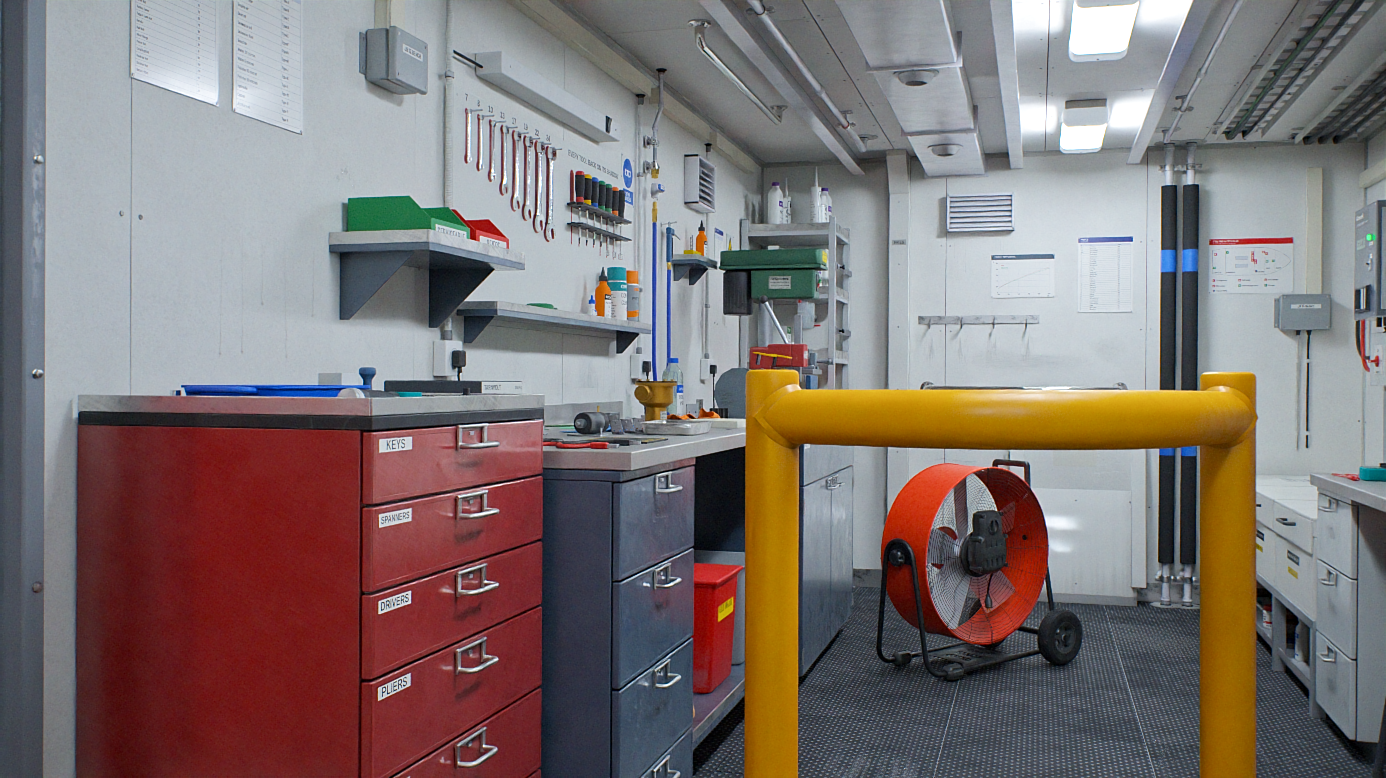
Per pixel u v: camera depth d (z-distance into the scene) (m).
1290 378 5.710
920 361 6.175
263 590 1.747
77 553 1.835
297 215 2.393
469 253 2.606
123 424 1.812
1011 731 3.677
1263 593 5.740
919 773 3.275
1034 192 6.023
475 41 3.143
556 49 3.669
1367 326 5.588
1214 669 1.837
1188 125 5.382
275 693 1.742
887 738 3.595
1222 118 5.237
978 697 4.071
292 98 2.368
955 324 6.128
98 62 1.884
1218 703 1.832
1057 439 1.572
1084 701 4.029
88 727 1.830
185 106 2.077
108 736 1.820
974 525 4.404
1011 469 5.960
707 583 3.344
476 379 3.163
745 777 1.790
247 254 2.242
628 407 4.337
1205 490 1.854
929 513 4.296
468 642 1.993
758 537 1.769
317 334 2.462
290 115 2.362
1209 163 5.803
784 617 1.766
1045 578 4.630
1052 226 6.000
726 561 4.002
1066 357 5.984
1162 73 4.173
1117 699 4.057
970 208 6.062
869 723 3.751
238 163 2.215
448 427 1.922
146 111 1.986
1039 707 3.951
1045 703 4.000
